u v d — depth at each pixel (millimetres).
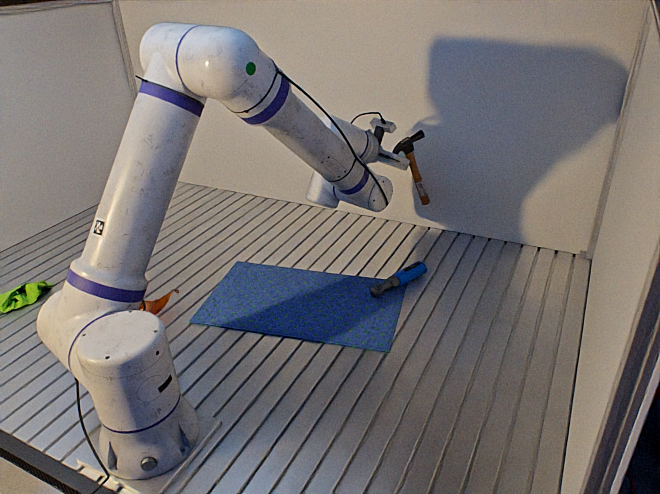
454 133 1705
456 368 1262
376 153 1549
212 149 2225
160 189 1051
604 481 456
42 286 1620
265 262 1739
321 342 1368
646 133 821
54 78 1938
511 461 1028
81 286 1026
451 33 1569
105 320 994
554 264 1653
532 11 1446
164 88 1013
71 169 2077
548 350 1303
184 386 1248
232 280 1642
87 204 2177
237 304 1527
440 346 1334
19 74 1820
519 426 1102
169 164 1048
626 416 417
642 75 1199
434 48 1612
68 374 1302
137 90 2271
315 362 1302
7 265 1796
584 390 929
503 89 1574
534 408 1143
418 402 1172
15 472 1825
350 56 1750
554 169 1611
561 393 1177
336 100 1849
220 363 1314
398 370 1265
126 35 2158
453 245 1784
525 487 978
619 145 1479
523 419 1118
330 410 1163
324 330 1404
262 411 1169
